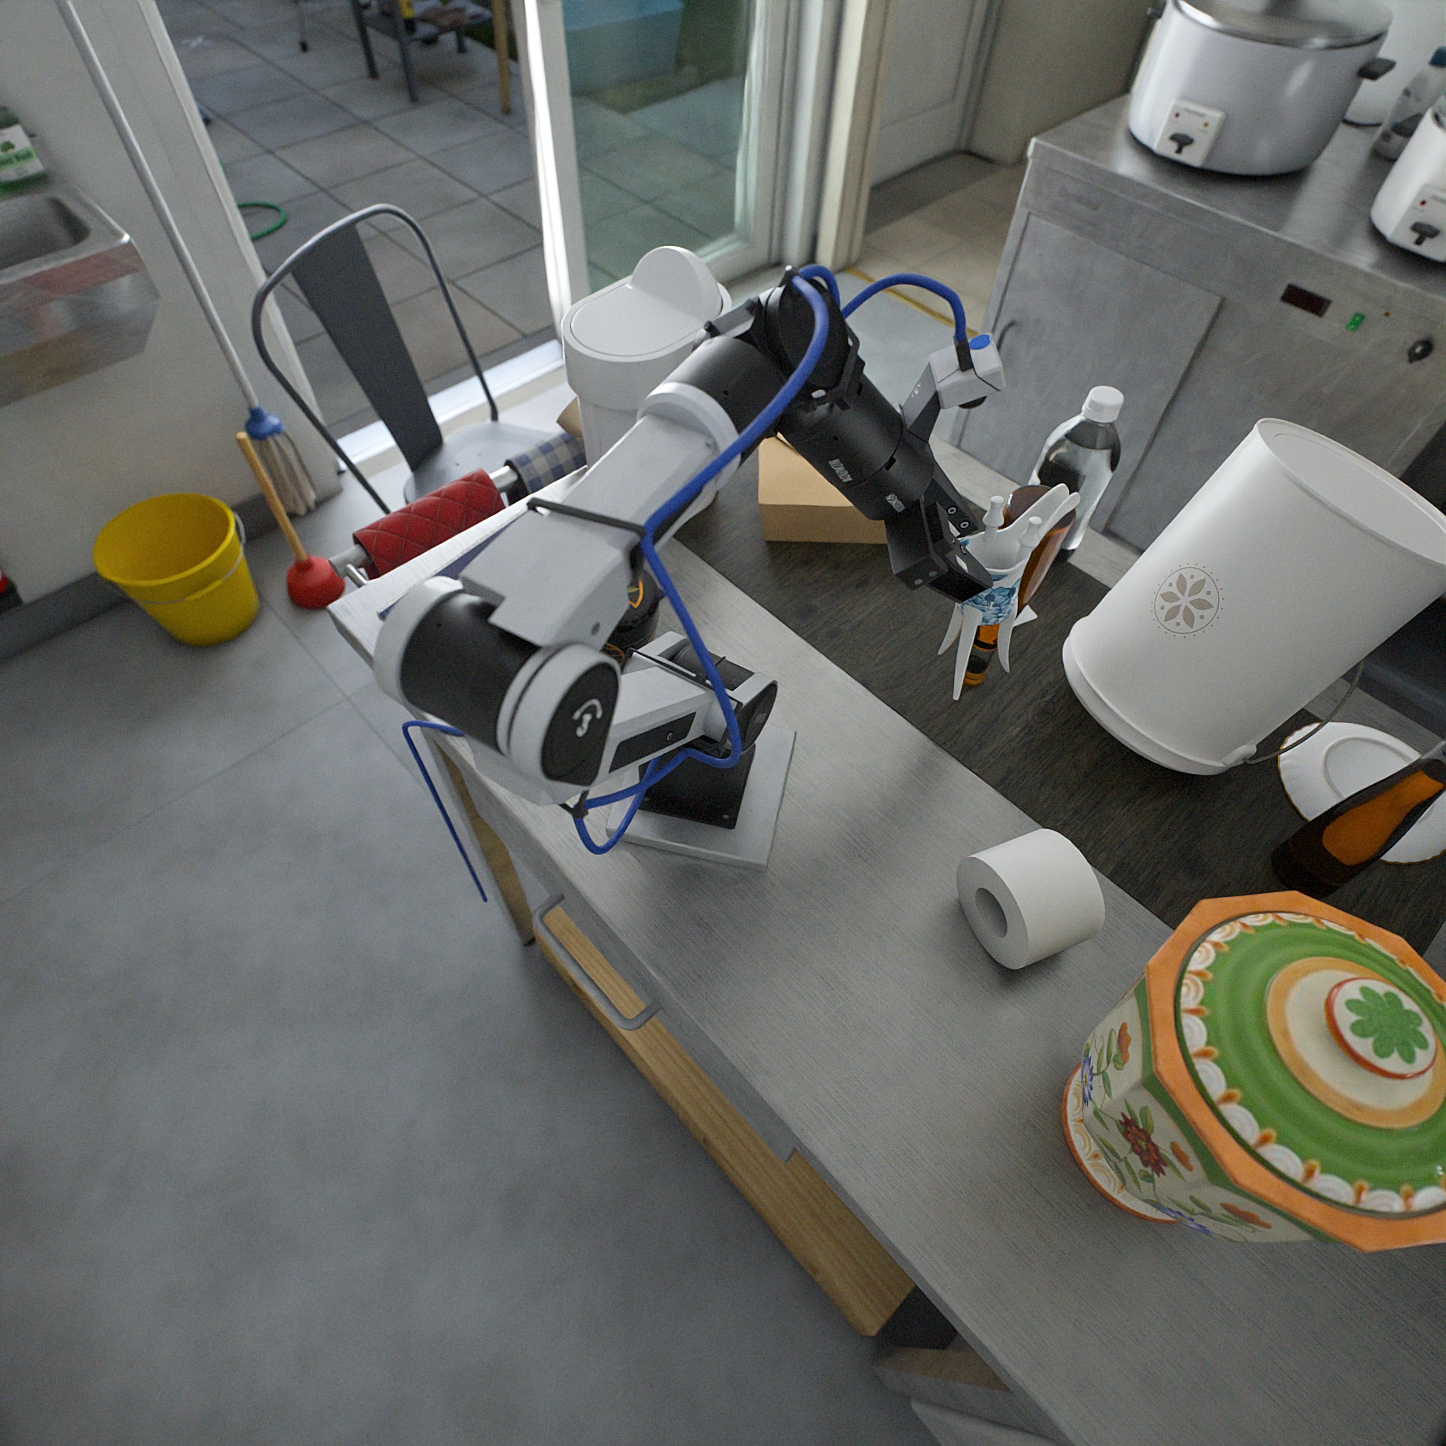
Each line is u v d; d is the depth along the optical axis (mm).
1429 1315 557
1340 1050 410
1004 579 617
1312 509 588
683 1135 1449
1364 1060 394
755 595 907
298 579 2066
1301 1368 541
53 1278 1323
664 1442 1223
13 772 1833
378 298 1573
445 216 3230
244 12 4423
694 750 584
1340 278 1457
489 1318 1302
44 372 1500
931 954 689
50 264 1338
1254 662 649
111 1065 1500
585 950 1498
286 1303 1309
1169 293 1685
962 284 3004
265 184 3357
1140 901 716
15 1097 1468
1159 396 1811
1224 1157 410
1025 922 619
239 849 1738
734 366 435
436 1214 1378
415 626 371
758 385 440
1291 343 1597
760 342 452
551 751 362
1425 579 586
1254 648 644
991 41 3307
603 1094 1484
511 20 4108
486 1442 1220
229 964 1604
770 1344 1289
